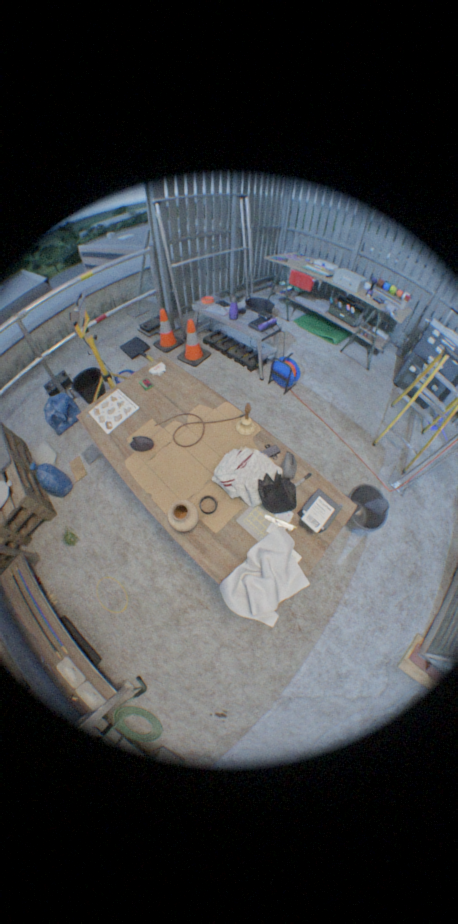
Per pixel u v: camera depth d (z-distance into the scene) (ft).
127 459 3.250
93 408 3.656
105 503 5.655
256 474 2.965
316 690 3.803
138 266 9.244
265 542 2.781
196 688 3.873
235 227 6.288
